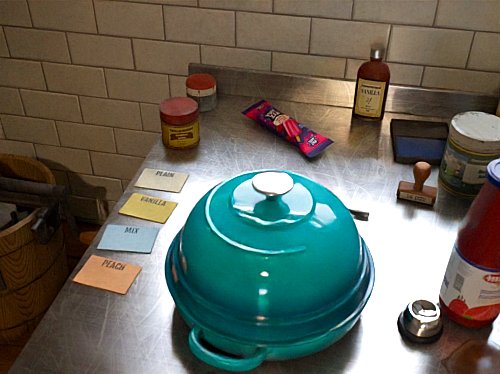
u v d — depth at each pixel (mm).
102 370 662
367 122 1123
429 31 1058
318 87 1157
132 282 772
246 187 689
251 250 620
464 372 663
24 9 1212
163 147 1044
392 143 1062
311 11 1083
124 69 1249
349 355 682
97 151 1405
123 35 1198
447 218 888
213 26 1143
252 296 617
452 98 1110
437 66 1096
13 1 1206
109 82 1275
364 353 684
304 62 1148
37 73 1304
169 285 694
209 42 1166
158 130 1325
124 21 1179
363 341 698
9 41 1267
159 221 874
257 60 1167
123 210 894
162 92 1261
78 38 1226
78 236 1150
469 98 1103
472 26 1036
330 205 681
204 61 1194
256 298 617
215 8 1122
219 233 642
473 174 898
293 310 623
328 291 633
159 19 1160
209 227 653
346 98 1158
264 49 1151
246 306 623
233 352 653
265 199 669
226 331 637
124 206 902
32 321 1224
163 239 844
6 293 1136
